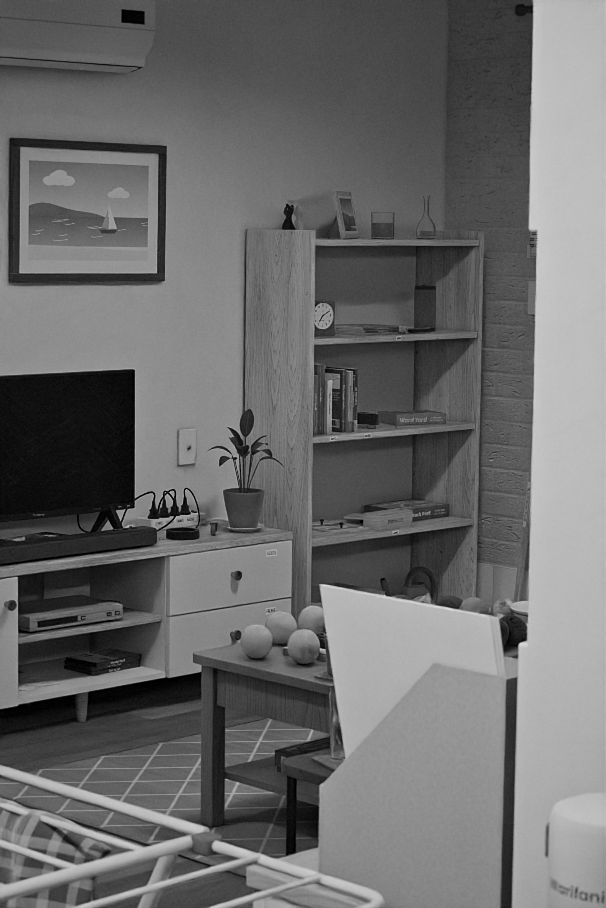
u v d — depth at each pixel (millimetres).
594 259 1704
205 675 5165
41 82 6420
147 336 6798
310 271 6828
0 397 6204
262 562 6651
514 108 7459
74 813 5299
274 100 7092
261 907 2079
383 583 7410
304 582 6946
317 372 6961
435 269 7542
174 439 6916
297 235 6860
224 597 6551
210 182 6927
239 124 6993
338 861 2002
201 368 6970
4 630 5975
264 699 5038
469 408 7471
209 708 5163
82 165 6541
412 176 7589
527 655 1783
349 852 1991
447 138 7693
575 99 1707
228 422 7075
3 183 6356
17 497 6277
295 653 5022
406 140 7551
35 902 2081
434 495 7619
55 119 6469
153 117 6736
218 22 6890
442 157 7690
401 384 7611
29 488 6303
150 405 6832
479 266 7394
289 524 6978
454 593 7581
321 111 7247
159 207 6759
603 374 1705
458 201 7676
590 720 1739
